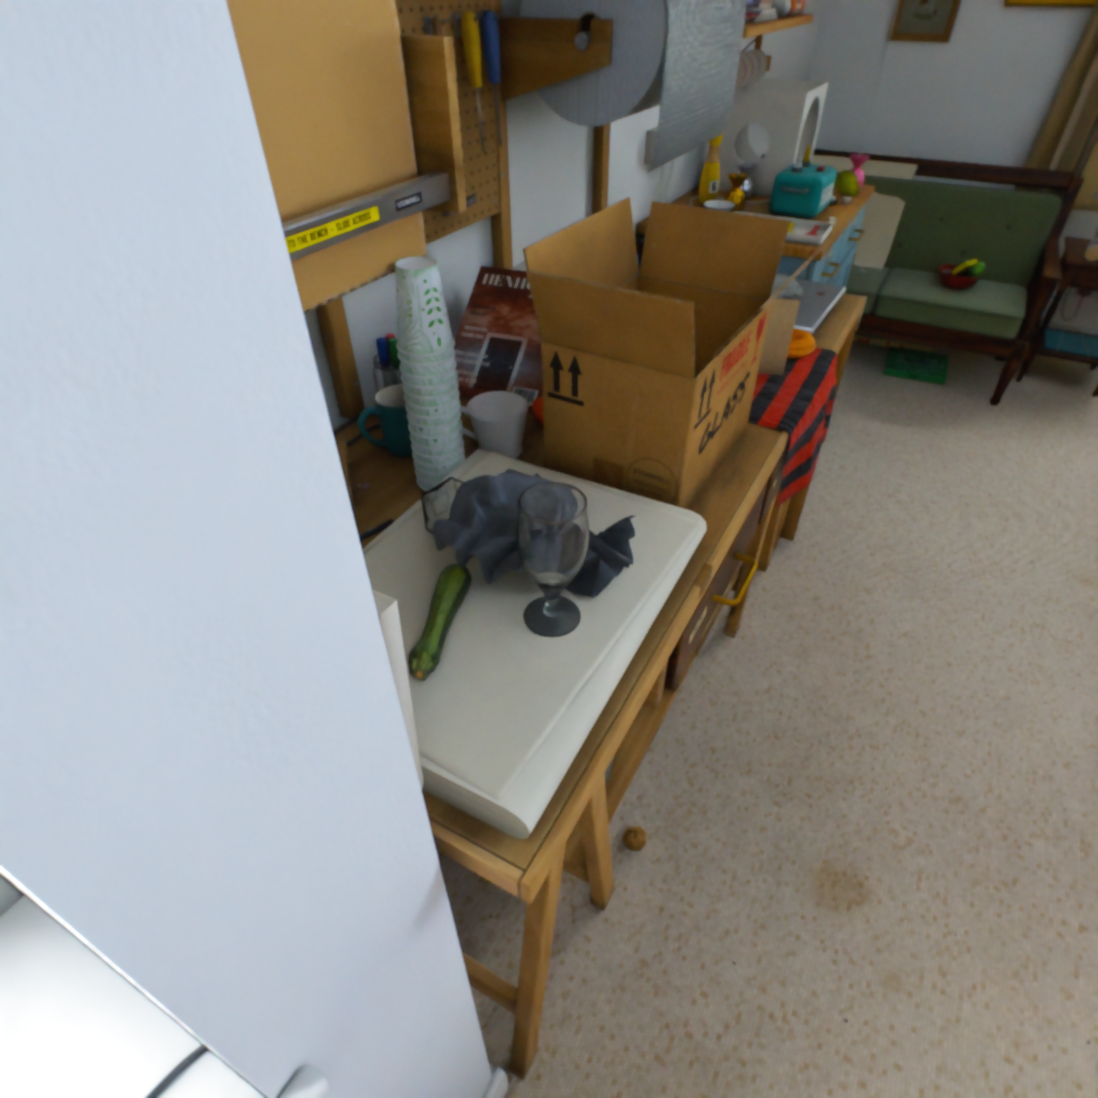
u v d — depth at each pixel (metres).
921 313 2.983
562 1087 1.206
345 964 0.525
